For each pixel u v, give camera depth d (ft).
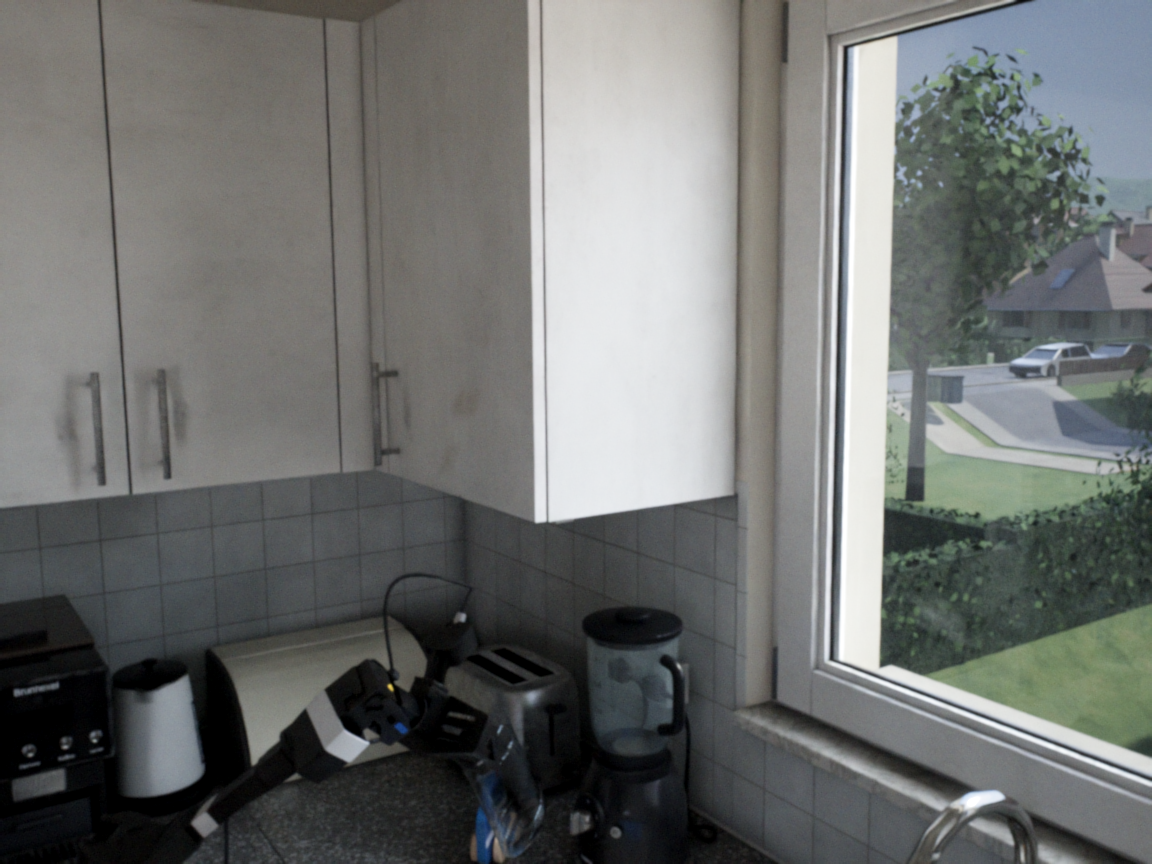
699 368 4.997
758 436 5.161
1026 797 4.110
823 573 4.971
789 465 5.047
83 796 5.420
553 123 4.420
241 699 6.046
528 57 4.333
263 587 6.937
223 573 6.782
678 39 4.732
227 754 6.223
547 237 4.461
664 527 5.709
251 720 5.990
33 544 6.152
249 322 5.563
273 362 5.656
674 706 4.781
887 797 4.451
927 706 4.524
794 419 4.995
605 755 5.035
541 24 4.350
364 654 6.561
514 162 4.489
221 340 5.493
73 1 4.957
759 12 4.888
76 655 4.940
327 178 5.715
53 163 4.980
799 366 4.941
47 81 4.932
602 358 4.682
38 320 5.014
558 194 4.469
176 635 6.658
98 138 5.075
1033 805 4.087
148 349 5.300
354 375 5.916
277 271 5.617
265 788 3.517
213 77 5.337
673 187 4.802
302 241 5.675
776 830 5.152
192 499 6.626
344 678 3.540
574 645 6.570
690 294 4.921
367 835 5.440
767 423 5.186
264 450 5.678
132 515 6.438
